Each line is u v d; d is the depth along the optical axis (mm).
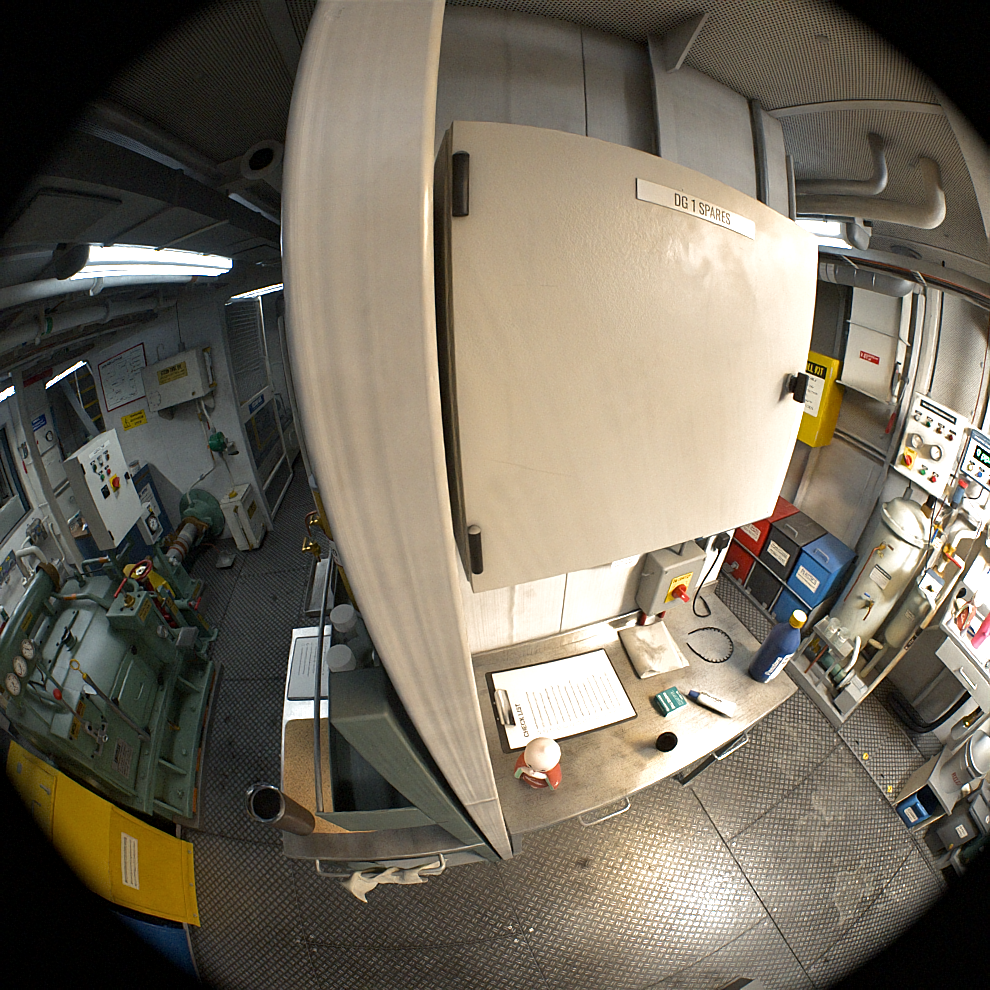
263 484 2872
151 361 1729
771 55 161
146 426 1926
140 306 1094
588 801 556
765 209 245
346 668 396
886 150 225
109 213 206
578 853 945
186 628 1359
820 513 1958
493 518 329
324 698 765
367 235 69
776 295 301
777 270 285
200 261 920
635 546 408
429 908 702
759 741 1264
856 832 608
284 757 594
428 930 608
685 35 188
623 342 283
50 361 850
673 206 229
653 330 285
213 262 1033
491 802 302
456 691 164
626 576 882
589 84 319
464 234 208
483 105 318
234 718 1298
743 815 952
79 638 657
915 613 1018
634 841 964
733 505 438
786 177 462
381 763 190
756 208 243
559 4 178
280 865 707
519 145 180
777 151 422
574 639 929
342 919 568
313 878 707
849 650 1270
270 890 574
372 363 85
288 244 63
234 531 2373
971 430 624
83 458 728
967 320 625
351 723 157
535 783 567
